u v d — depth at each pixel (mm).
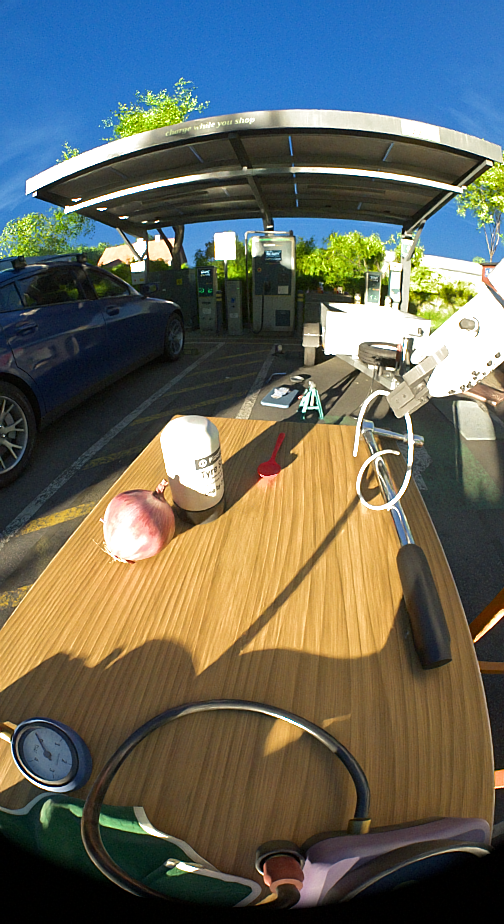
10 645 159
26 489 1436
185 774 95
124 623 215
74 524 1240
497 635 643
